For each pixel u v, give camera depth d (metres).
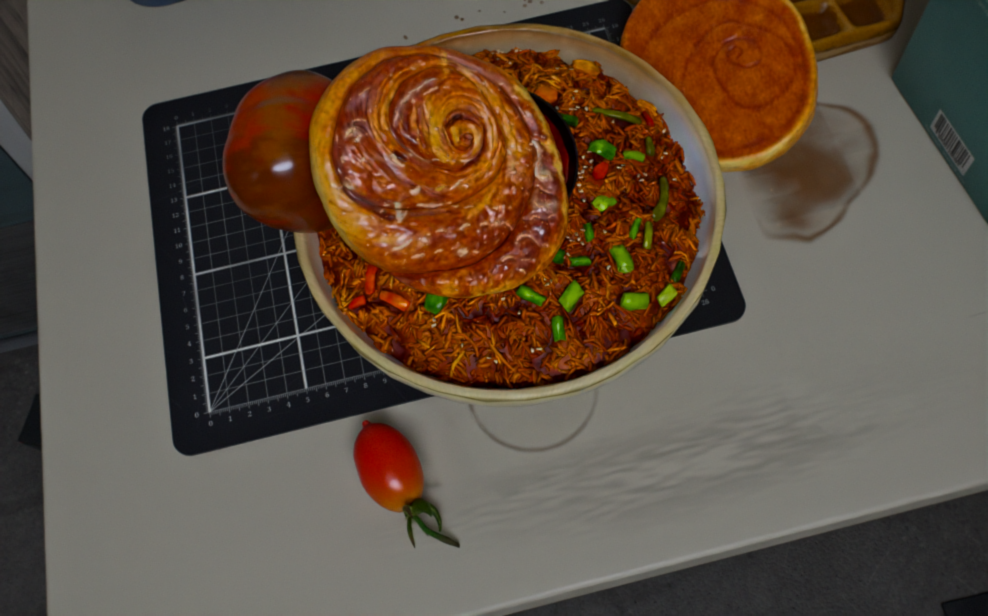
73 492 0.479
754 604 1.141
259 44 0.593
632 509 0.460
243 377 0.497
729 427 0.474
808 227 0.518
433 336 0.442
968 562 1.148
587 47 0.507
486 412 0.484
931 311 0.494
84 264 0.534
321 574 0.455
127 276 0.529
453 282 0.415
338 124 0.398
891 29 0.554
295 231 0.434
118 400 0.498
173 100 0.575
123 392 0.500
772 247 0.514
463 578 0.451
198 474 0.479
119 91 0.583
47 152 0.567
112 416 0.495
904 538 1.163
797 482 0.461
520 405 0.433
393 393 0.488
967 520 1.168
